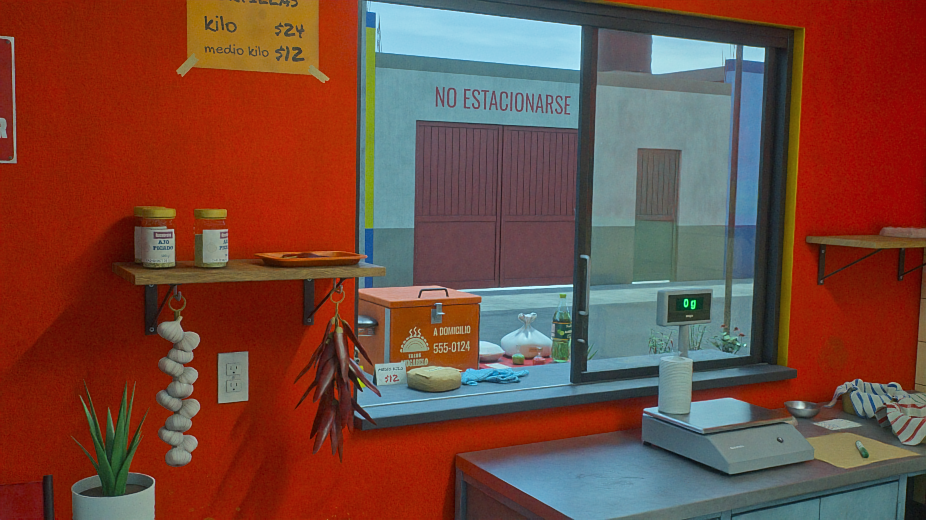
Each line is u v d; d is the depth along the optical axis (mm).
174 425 1880
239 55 2111
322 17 2198
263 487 2229
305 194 2216
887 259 3248
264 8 2128
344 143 2251
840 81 3057
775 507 2304
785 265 3050
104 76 1980
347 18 2227
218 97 2098
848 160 3109
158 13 2021
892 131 3202
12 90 1896
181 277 1834
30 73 1912
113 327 2033
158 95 2036
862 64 3101
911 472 2548
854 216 3147
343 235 2271
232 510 2198
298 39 2174
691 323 2632
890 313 3281
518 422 2565
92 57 1965
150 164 2040
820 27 2991
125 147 2012
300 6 2169
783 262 3057
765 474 2347
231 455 2185
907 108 3229
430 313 4063
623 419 2743
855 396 2927
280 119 2171
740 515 2246
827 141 3053
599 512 2055
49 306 1968
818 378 3132
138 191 2033
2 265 1918
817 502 2375
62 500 2014
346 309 2292
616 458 2454
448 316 4107
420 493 2437
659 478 2297
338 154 2246
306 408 2264
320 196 2234
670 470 2362
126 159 2016
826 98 3033
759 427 2464
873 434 2744
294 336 2233
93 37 1963
